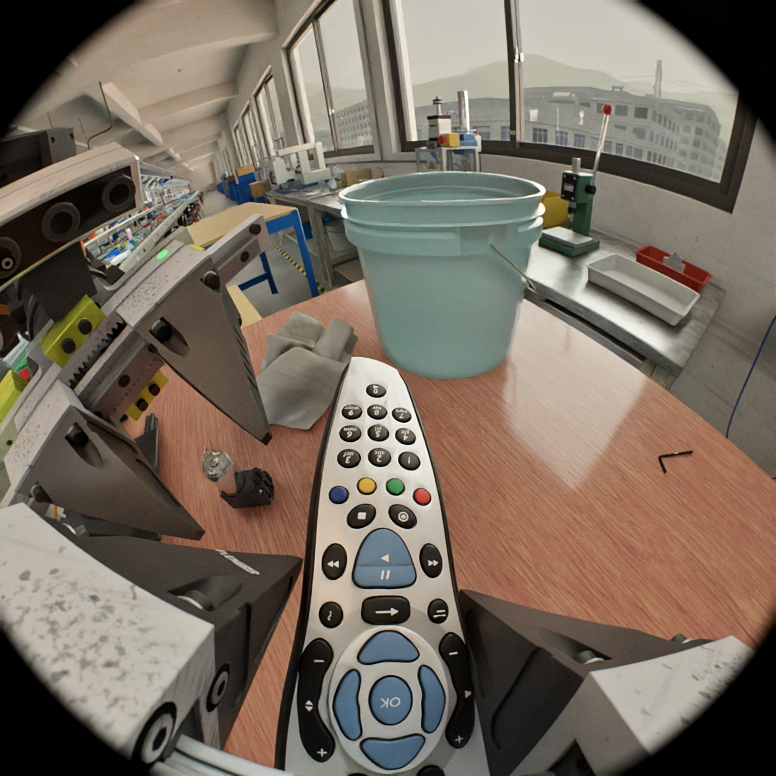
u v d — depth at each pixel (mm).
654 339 518
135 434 493
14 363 1018
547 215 1038
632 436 369
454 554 306
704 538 237
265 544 333
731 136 452
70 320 79
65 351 78
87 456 75
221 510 370
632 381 444
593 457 360
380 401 122
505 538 309
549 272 762
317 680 53
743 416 725
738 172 480
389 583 73
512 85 1024
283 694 52
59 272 73
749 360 657
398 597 71
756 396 659
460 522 333
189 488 398
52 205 56
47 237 60
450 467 388
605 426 391
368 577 73
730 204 558
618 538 276
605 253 860
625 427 383
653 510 286
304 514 361
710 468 297
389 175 2200
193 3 1545
